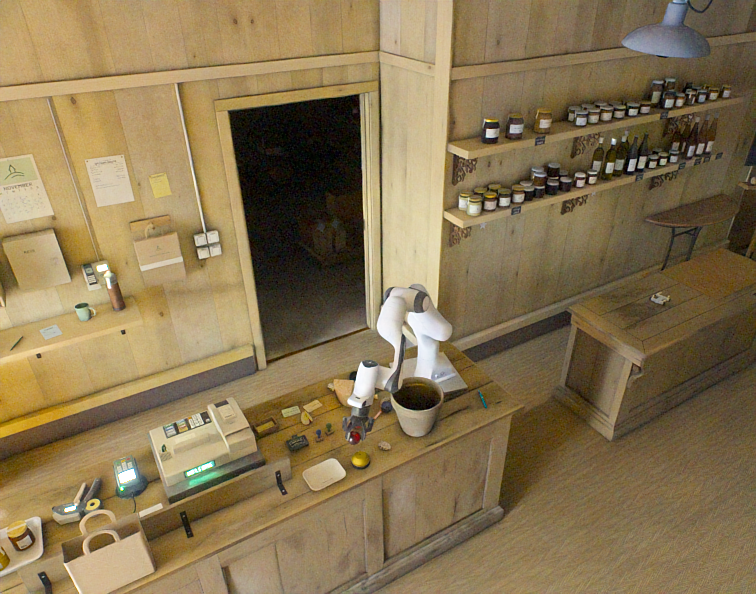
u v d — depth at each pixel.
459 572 3.068
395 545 2.942
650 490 3.523
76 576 1.923
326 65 3.666
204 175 3.610
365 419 2.388
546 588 2.988
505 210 3.710
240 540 2.224
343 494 2.492
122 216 3.469
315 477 2.467
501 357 4.683
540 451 3.803
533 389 4.340
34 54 2.879
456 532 3.165
